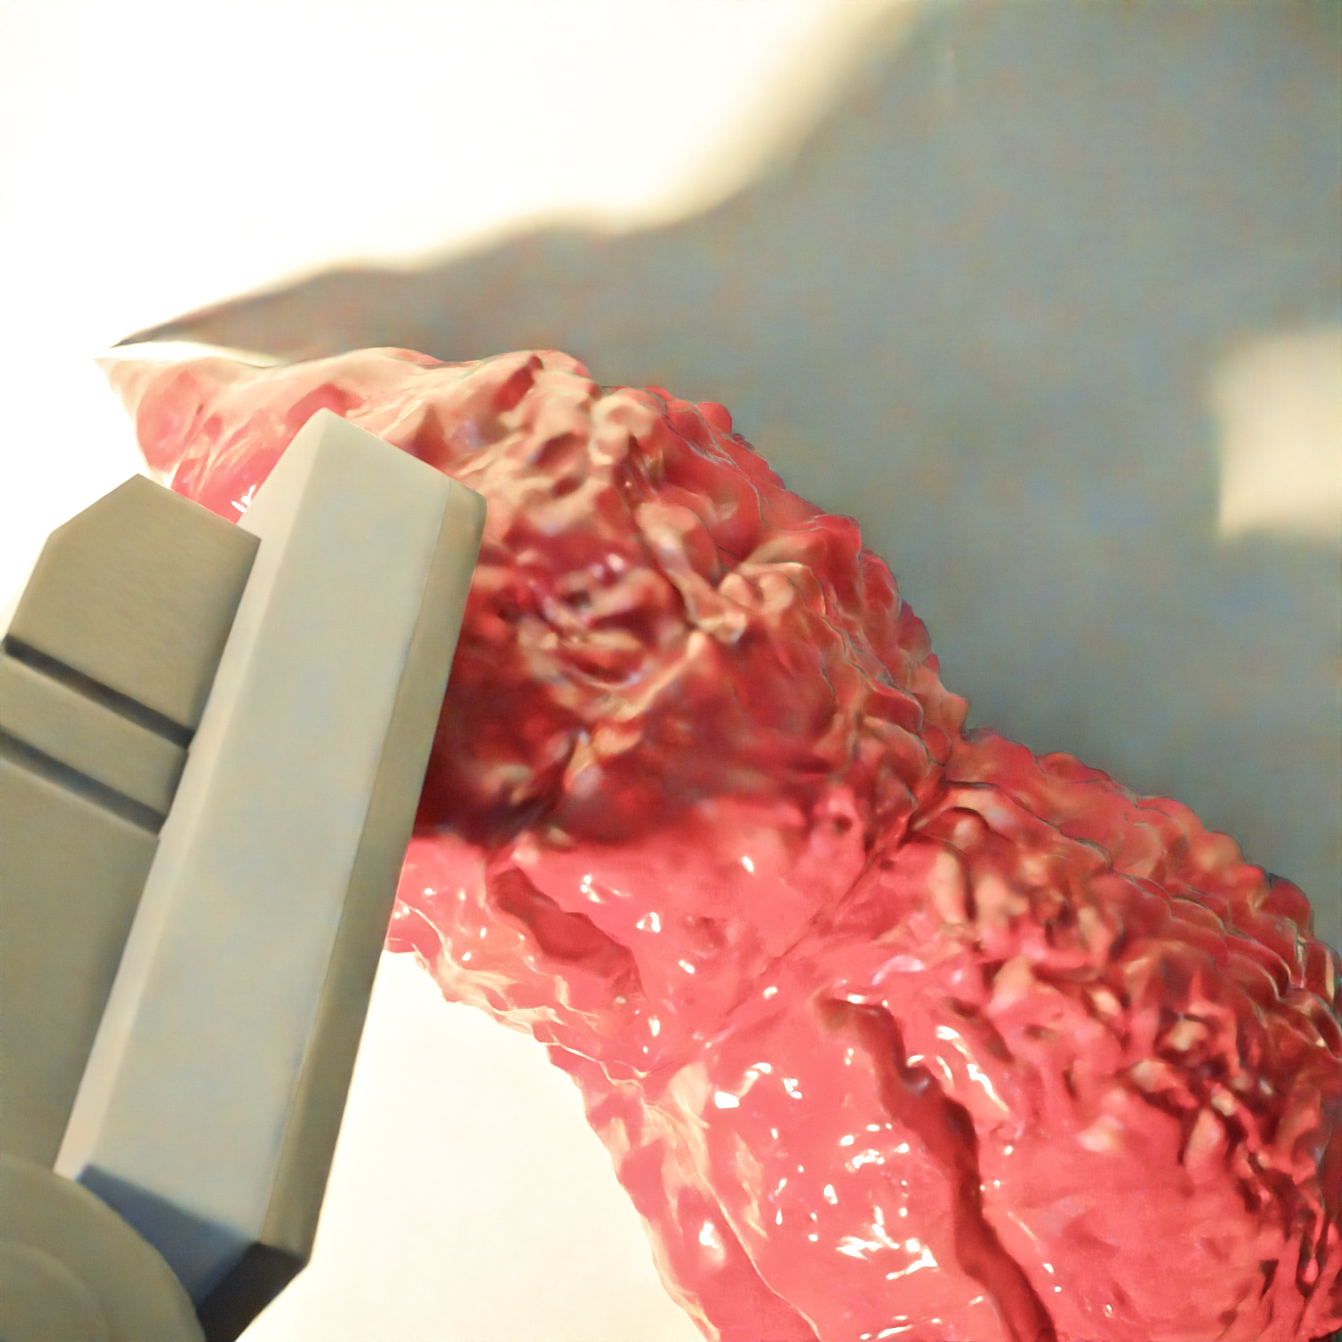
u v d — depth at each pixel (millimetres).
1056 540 130
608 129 124
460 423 112
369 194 127
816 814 110
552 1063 126
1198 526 129
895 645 118
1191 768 134
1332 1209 114
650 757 107
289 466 99
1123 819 119
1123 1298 110
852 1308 112
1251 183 123
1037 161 123
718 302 127
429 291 128
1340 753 133
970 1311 110
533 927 109
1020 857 114
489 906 108
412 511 95
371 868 83
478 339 129
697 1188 119
